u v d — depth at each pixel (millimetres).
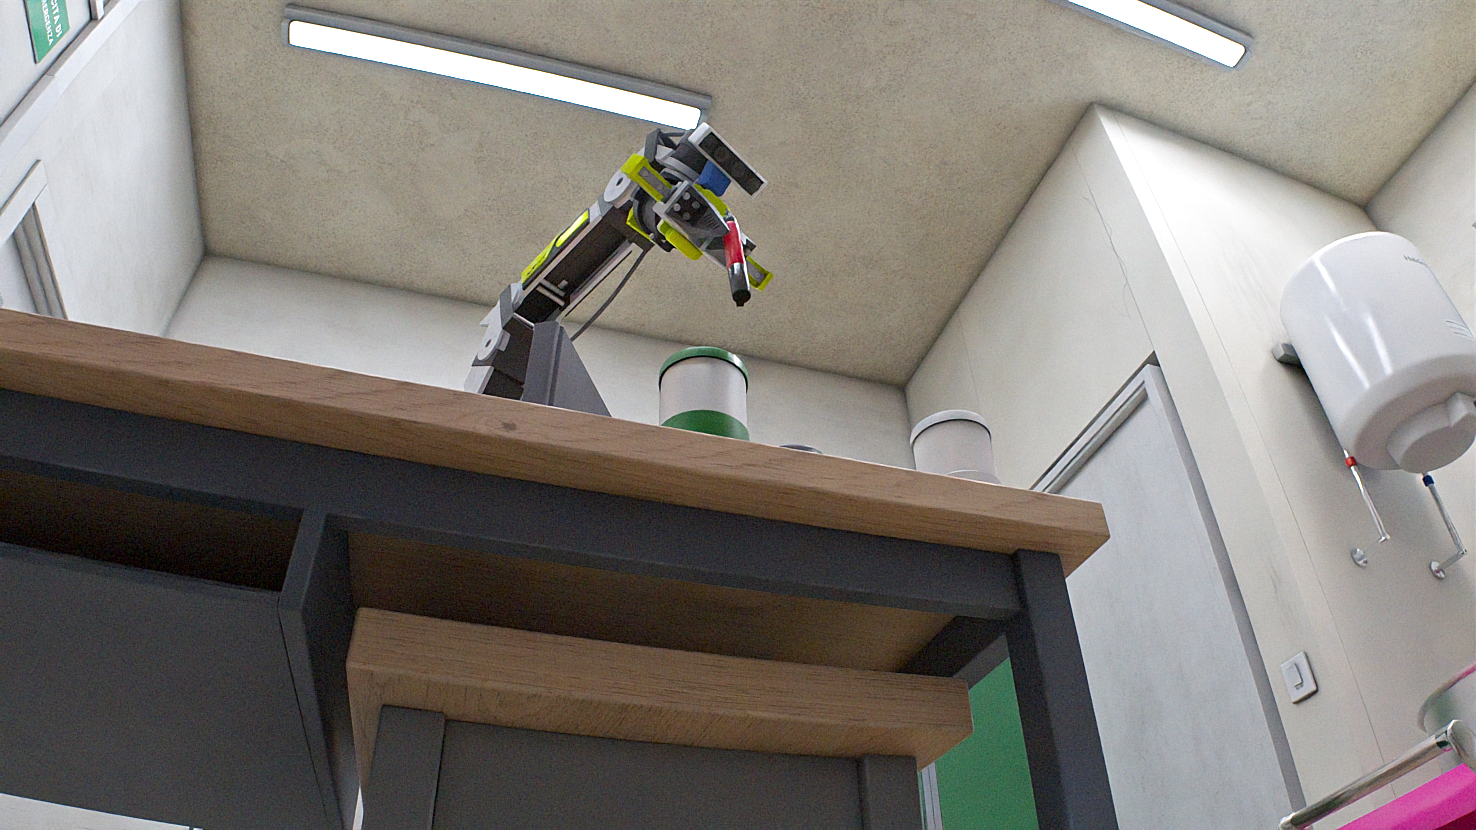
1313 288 2093
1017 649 705
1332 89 2782
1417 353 1838
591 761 651
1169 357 2306
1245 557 1941
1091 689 2406
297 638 559
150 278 2670
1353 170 3036
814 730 668
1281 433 2082
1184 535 2179
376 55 2539
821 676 678
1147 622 2248
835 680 679
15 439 524
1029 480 2846
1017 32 2644
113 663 591
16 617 538
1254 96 2810
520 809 614
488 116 2798
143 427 562
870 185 3073
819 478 670
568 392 875
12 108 1684
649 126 2862
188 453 563
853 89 2788
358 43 2504
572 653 627
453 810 599
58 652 578
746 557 659
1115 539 2434
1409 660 1763
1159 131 2879
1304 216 2900
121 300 2480
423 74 2666
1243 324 2318
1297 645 1755
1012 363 3066
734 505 672
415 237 3150
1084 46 2680
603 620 801
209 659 583
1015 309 3105
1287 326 2218
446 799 601
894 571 693
